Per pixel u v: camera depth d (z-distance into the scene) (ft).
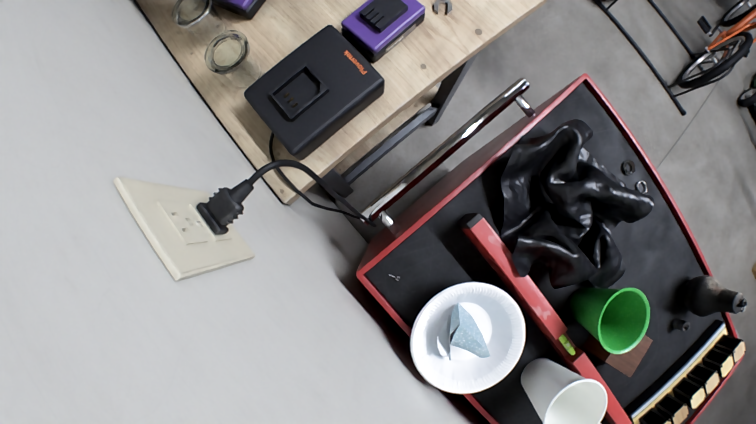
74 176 0.424
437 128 4.678
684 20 4.761
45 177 0.358
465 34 1.719
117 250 0.427
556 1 4.756
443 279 1.478
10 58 0.377
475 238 1.348
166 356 0.378
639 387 1.451
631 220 1.310
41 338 0.227
